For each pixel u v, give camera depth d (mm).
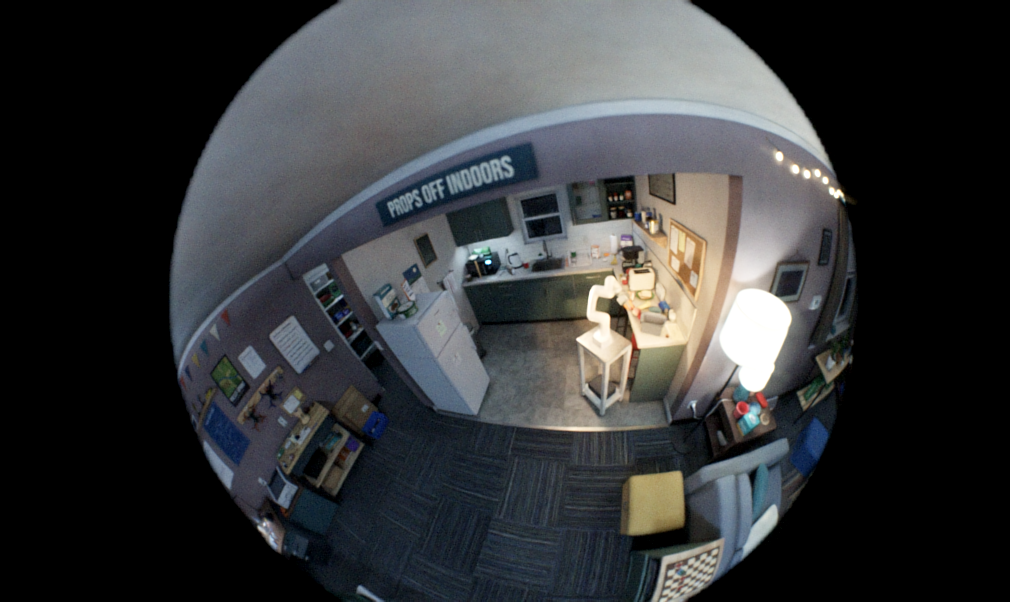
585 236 3078
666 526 694
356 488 1579
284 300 1653
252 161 148
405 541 1104
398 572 776
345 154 411
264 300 1407
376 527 1193
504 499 1462
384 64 160
